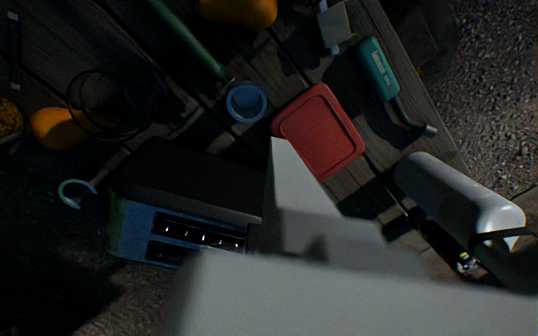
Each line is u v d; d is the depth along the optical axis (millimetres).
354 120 487
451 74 1208
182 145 458
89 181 436
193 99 446
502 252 321
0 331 1736
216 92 443
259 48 417
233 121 468
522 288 287
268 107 462
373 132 501
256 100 454
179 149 440
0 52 394
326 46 397
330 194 559
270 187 69
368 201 576
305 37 416
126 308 1746
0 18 373
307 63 434
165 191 335
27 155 465
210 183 389
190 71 424
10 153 461
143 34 395
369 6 404
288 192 58
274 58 426
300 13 400
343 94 463
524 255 302
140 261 368
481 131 1357
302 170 76
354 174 541
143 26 390
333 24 384
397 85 438
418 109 488
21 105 427
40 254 1475
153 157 390
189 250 416
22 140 453
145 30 393
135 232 345
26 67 405
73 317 1738
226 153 495
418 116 494
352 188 557
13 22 372
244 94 447
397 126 500
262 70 433
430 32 993
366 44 404
